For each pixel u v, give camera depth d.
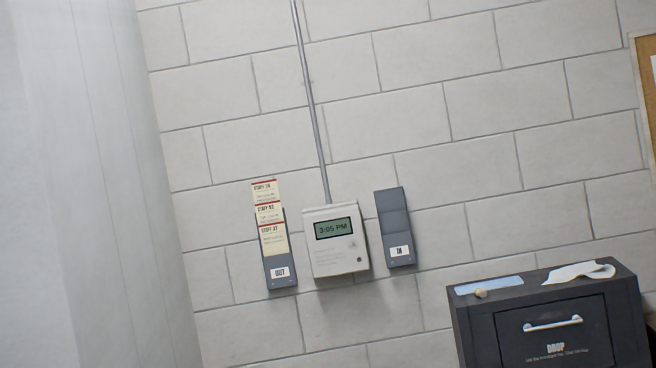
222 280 6.052
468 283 5.978
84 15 4.667
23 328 3.643
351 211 5.903
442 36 5.990
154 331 4.927
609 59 5.994
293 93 6.005
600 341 5.532
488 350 5.533
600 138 6.014
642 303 6.055
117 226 4.569
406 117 6.010
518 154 6.019
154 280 5.133
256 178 6.027
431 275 6.049
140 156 5.338
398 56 5.995
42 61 3.865
